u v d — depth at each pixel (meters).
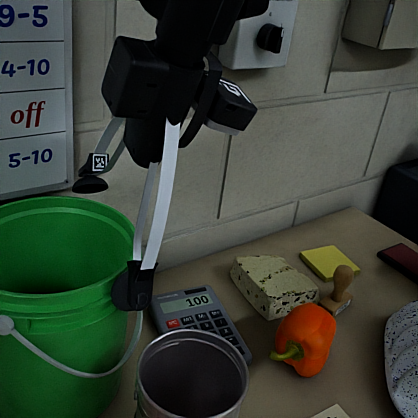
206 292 0.712
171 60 0.365
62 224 0.558
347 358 0.659
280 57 0.668
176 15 0.346
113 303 0.443
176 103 0.376
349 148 0.950
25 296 0.402
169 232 0.750
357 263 0.862
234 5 0.340
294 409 0.576
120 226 0.535
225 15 0.343
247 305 0.727
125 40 0.363
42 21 0.482
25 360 0.445
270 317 0.703
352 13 0.758
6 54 0.475
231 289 0.755
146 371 0.461
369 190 1.076
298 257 0.855
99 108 0.580
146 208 0.432
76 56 0.533
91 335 0.456
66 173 0.577
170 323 0.648
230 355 0.466
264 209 0.877
